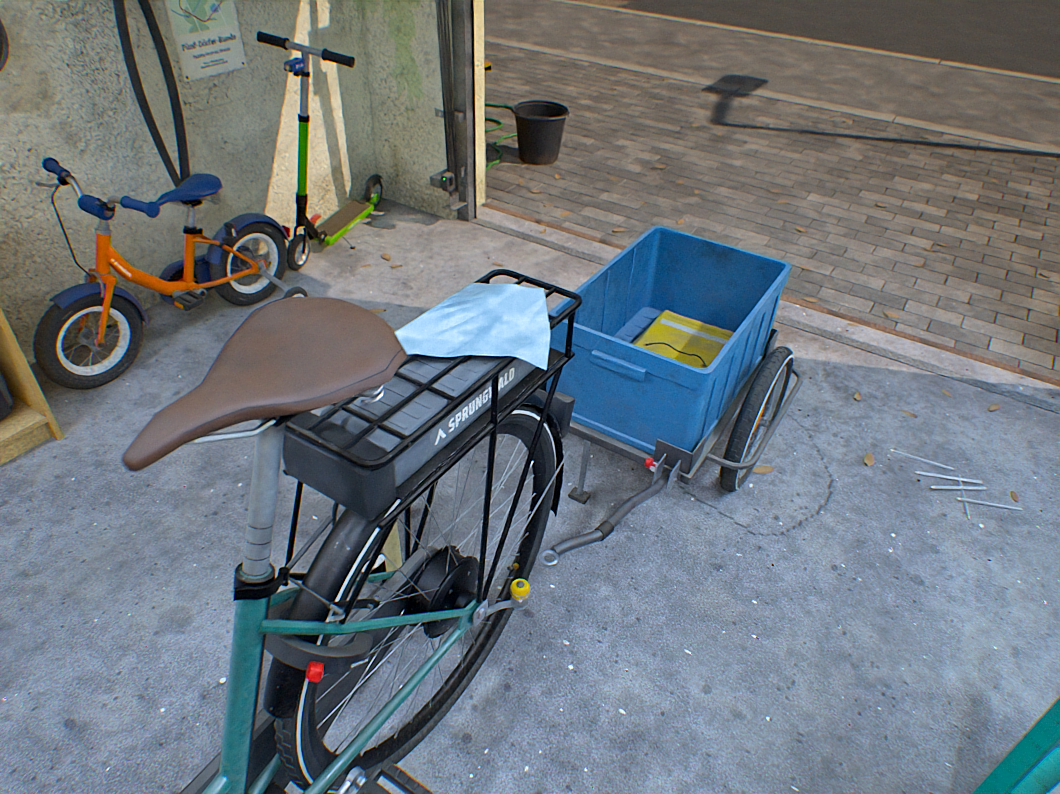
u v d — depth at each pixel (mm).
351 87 2977
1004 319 2695
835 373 2389
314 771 1046
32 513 1806
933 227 3302
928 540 1838
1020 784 1226
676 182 3611
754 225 3260
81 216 2245
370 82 3039
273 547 1749
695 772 1369
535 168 3691
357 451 826
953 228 3301
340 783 1134
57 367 2048
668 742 1412
